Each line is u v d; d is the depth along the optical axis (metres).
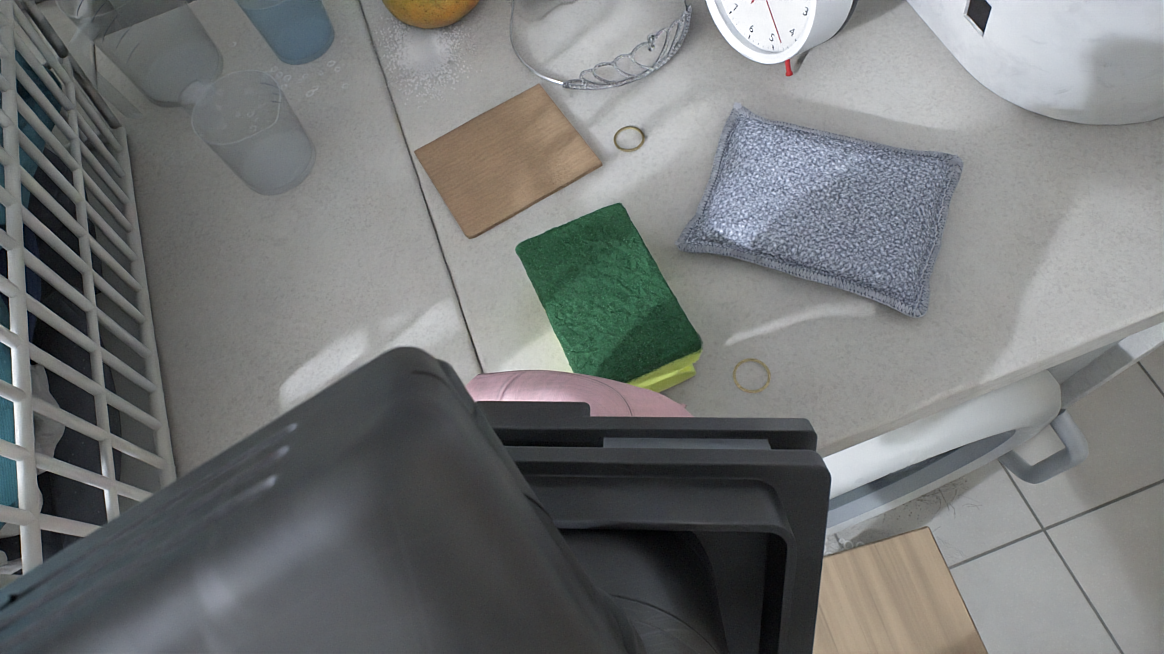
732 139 0.466
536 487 0.168
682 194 0.472
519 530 0.056
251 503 0.051
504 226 0.481
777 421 0.187
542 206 0.484
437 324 0.458
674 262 0.452
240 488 0.056
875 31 0.504
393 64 0.556
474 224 0.481
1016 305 0.410
